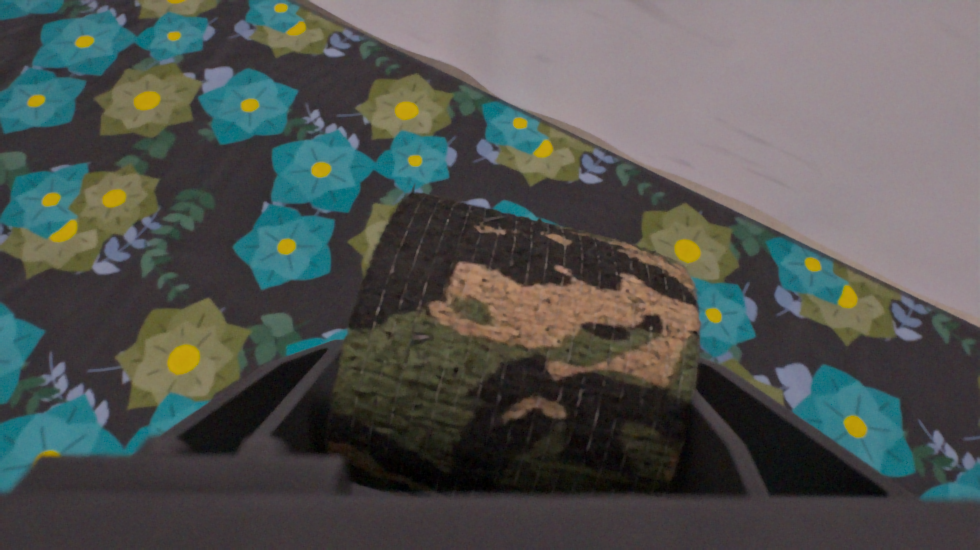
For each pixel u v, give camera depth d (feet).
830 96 0.967
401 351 0.244
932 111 0.887
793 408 1.049
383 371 0.245
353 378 0.247
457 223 0.279
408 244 0.264
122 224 1.144
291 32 1.431
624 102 1.200
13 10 1.407
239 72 1.357
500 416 0.244
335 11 1.458
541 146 1.307
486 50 1.282
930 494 0.991
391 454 0.256
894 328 1.141
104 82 1.316
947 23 0.791
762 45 0.954
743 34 0.951
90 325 1.041
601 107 1.252
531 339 0.247
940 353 1.121
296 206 1.189
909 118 0.917
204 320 1.059
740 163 1.180
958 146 0.906
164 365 1.015
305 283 1.107
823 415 1.046
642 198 1.254
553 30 1.142
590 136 4.720
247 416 0.286
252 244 1.141
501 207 1.220
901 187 1.016
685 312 0.266
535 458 0.248
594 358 0.247
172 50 1.377
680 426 0.246
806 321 1.136
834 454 0.244
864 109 0.952
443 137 1.301
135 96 1.302
